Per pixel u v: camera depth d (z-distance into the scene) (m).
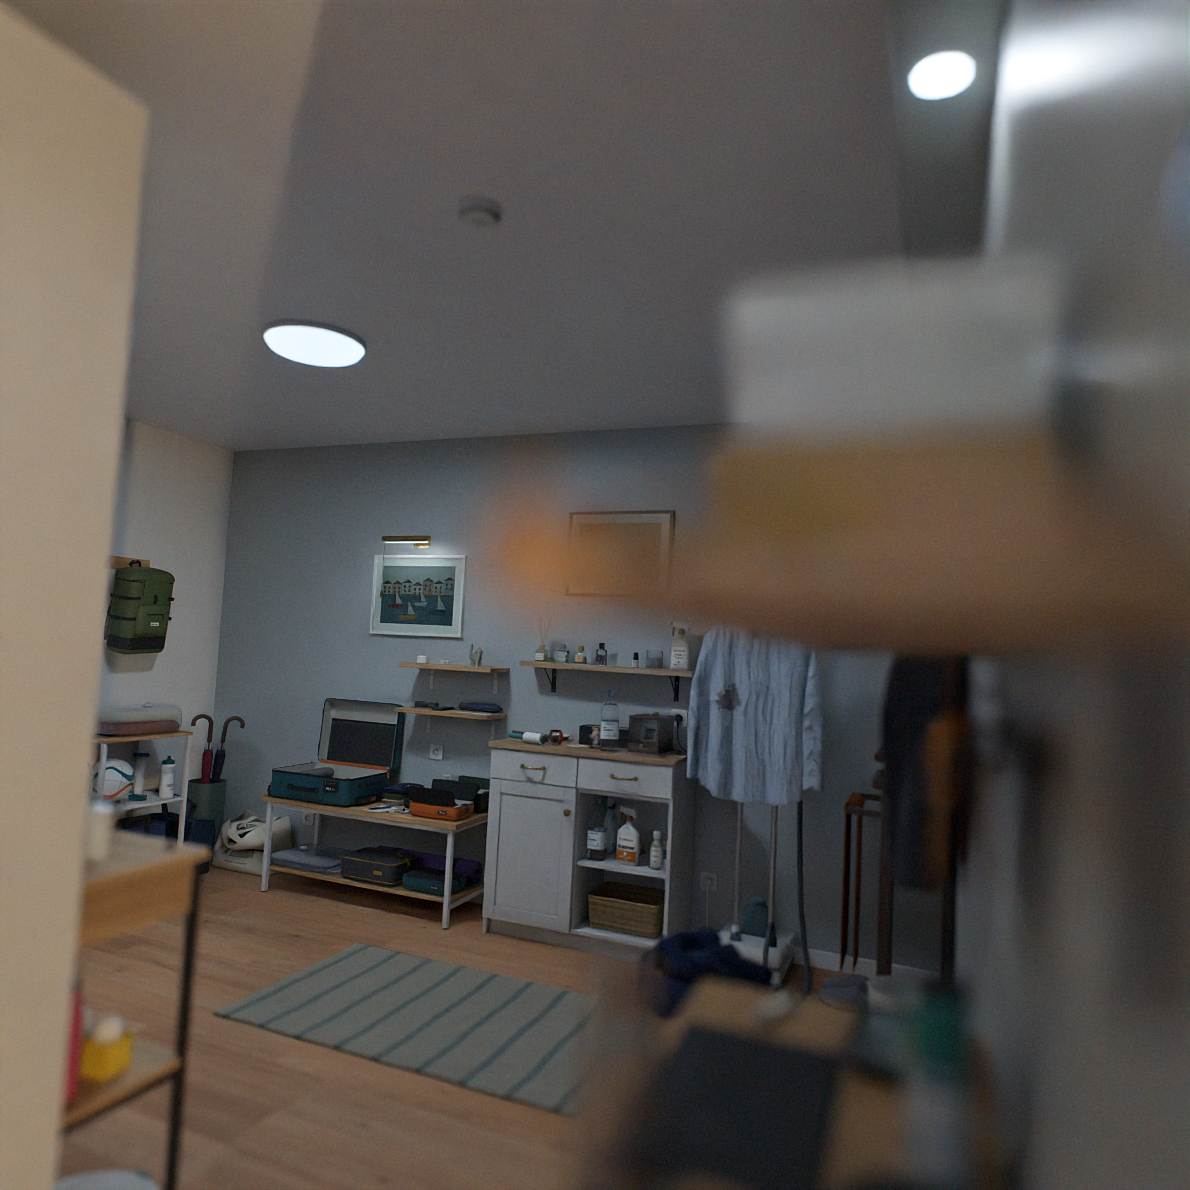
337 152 1.940
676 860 3.657
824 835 3.711
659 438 4.153
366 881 4.137
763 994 1.189
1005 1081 0.874
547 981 3.366
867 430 0.545
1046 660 0.652
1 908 1.367
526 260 2.436
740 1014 1.119
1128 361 0.400
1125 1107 0.368
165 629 4.527
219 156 1.981
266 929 3.792
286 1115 2.338
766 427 0.569
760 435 0.570
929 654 1.030
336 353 3.158
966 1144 0.693
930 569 0.253
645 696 4.079
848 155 1.851
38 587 1.411
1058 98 0.668
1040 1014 0.634
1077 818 0.502
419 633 4.571
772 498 0.312
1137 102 0.396
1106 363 0.452
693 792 3.897
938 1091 0.691
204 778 4.829
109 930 1.623
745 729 3.455
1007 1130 0.843
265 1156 2.150
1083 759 0.488
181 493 4.876
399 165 1.981
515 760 3.866
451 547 4.569
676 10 1.459
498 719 4.378
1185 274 0.311
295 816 4.836
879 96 1.654
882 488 0.285
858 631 0.362
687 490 4.077
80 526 1.478
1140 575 0.232
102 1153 2.128
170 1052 1.801
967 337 0.527
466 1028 2.908
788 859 3.762
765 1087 0.926
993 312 0.519
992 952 1.075
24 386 1.381
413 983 3.265
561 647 4.177
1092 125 0.513
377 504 4.782
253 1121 2.301
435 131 1.841
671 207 2.105
